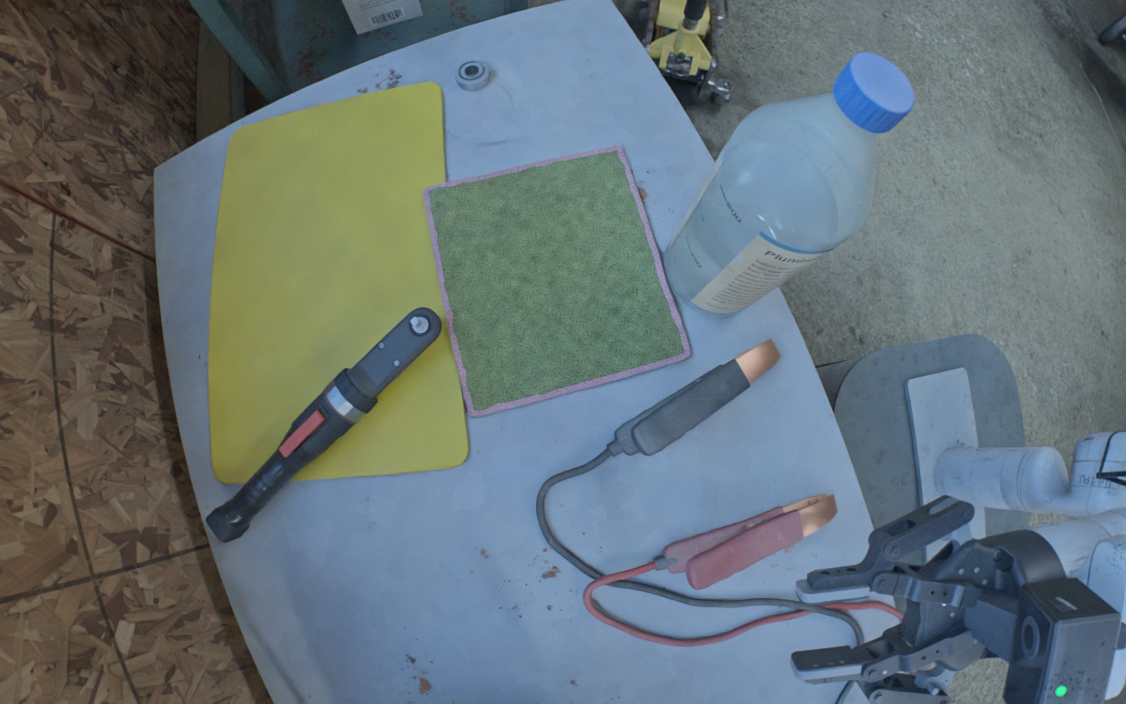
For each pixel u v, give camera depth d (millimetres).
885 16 1198
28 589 211
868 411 640
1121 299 1012
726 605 324
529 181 394
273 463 316
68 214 374
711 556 292
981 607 170
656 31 1031
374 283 375
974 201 1057
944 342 664
